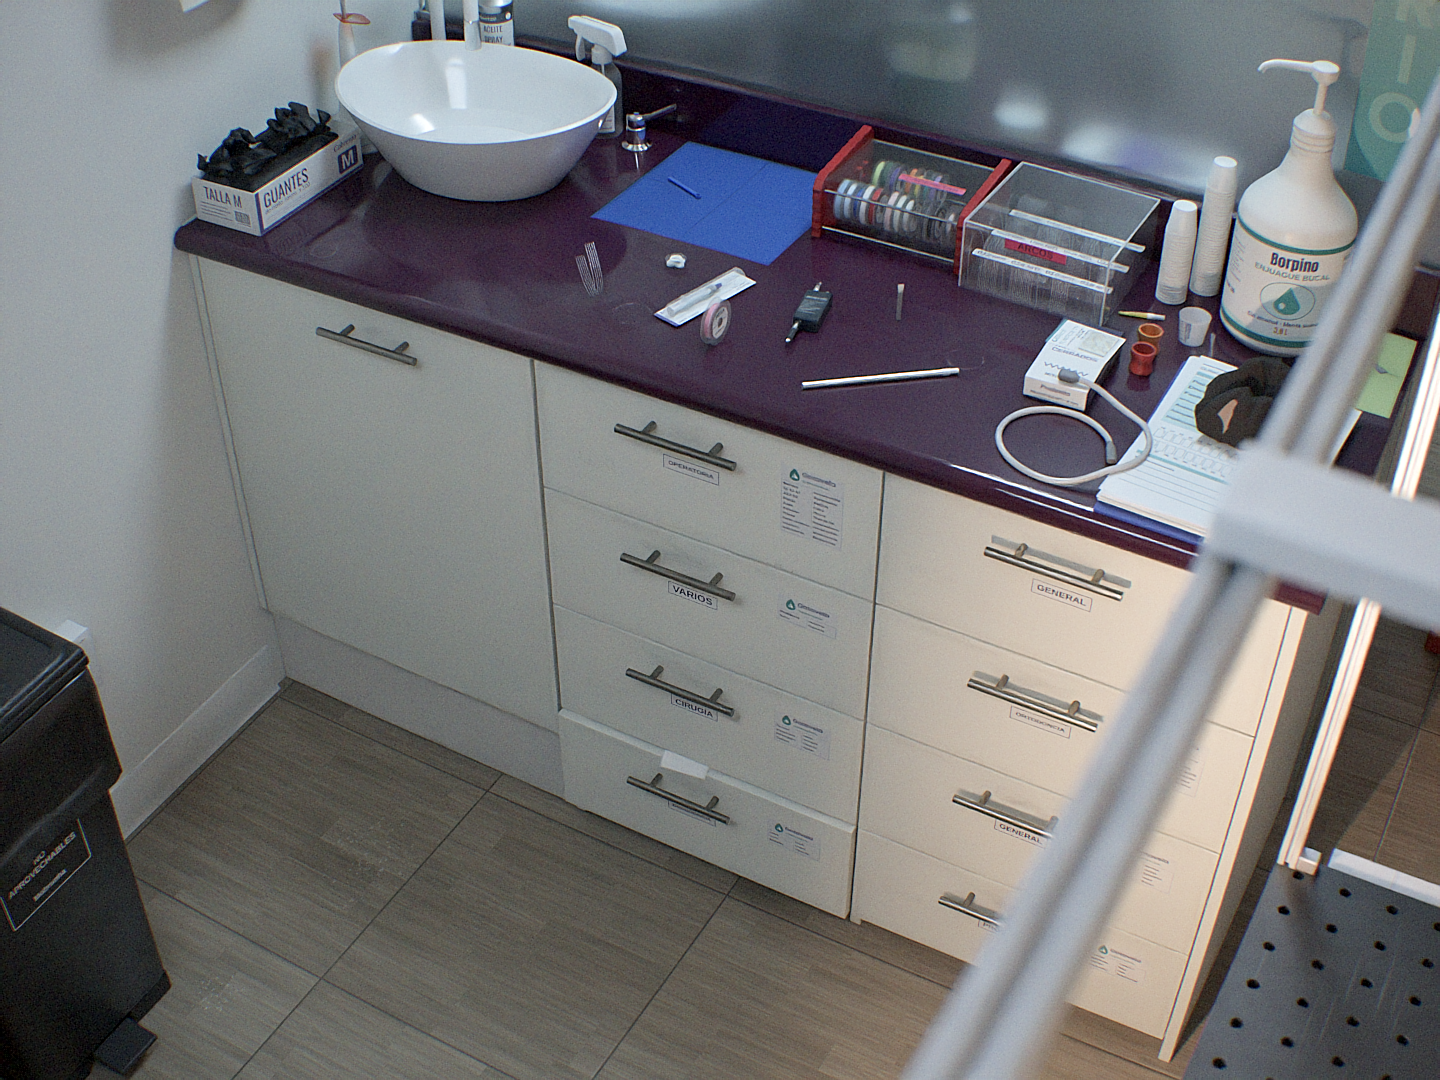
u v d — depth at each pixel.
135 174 2.384
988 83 2.411
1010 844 2.389
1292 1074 1.521
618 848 2.821
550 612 2.597
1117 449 2.074
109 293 2.419
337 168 2.576
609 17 2.660
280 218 2.498
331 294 2.395
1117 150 2.371
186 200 2.498
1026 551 2.081
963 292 2.342
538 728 2.820
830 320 2.287
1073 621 2.106
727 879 2.772
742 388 2.168
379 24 2.754
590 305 2.316
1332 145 2.083
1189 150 2.316
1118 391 2.167
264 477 2.761
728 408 2.155
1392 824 2.840
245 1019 2.552
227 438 2.752
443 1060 2.505
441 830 2.848
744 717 2.512
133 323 2.485
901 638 2.267
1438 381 1.333
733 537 2.313
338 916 2.708
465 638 2.736
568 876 2.776
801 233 2.461
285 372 2.582
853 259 2.407
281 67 2.582
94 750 2.224
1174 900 2.293
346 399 2.546
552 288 2.350
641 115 2.631
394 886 2.756
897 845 2.508
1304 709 2.546
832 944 2.673
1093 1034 2.537
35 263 2.269
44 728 2.121
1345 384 0.550
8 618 2.180
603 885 2.762
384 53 2.638
